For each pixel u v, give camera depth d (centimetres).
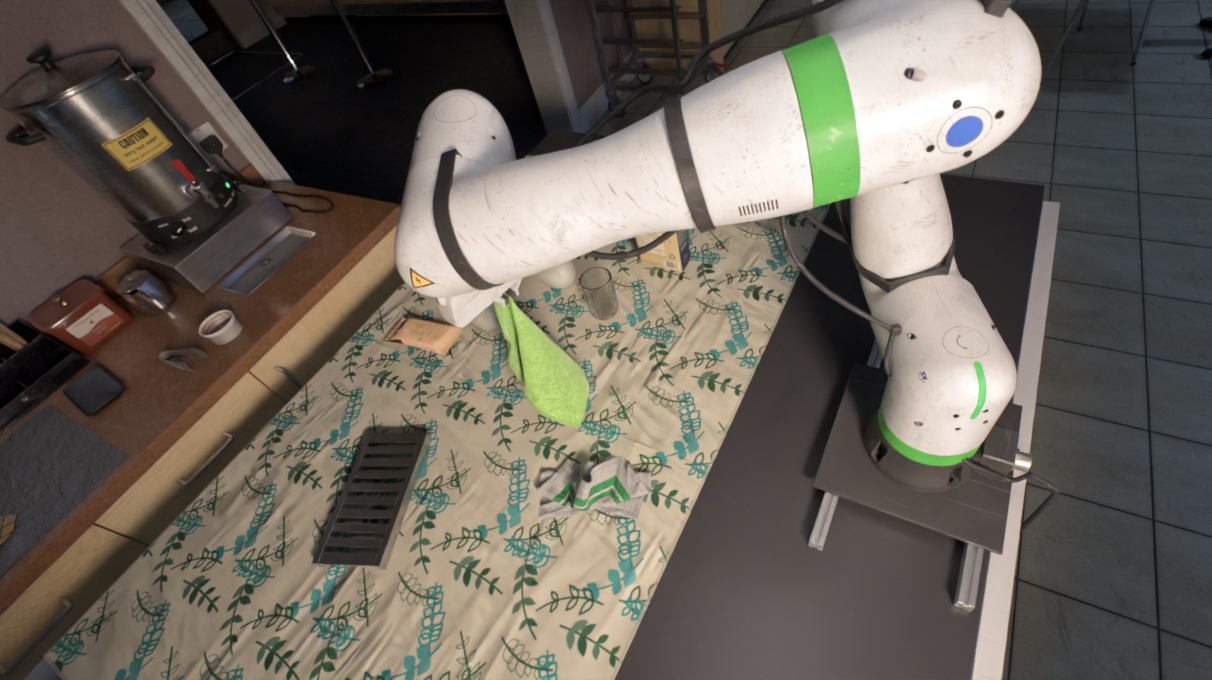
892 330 70.6
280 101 470.0
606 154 44.8
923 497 79.4
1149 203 221.3
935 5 37.4
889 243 70.2
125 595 97.2
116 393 128.2
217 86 163.8
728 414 96.9
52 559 106.2
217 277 149.5
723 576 80.4
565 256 49.6
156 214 137.6
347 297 152.8
